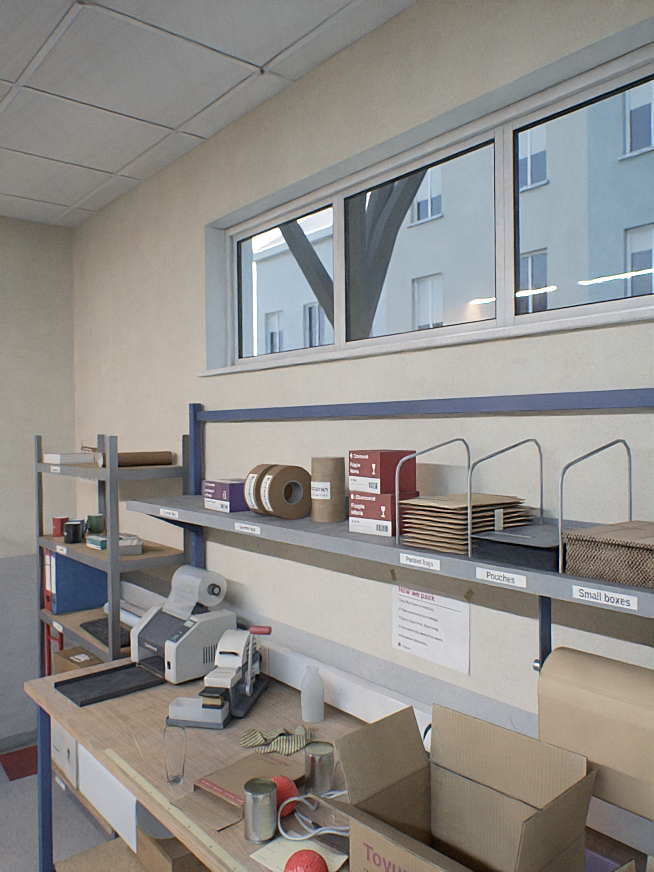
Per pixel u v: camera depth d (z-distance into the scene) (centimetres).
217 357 301.2
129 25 210.2
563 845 117.4
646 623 151.1
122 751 198.4
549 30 167.3
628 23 152.2
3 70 235.6
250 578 273.1
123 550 298.3
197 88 249.8
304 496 216.3
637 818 146.2
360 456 186.9
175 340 319.0
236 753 196.3
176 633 252.3
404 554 159.2
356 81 220.9
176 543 321.3
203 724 212.4
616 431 155.7
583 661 139.5
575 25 162.0
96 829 315.2
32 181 341.0
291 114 247.8
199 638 252.7
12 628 398.1
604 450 158.0
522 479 175.1
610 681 132.6
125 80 243.5
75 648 359.3
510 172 190.9
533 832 107.7
